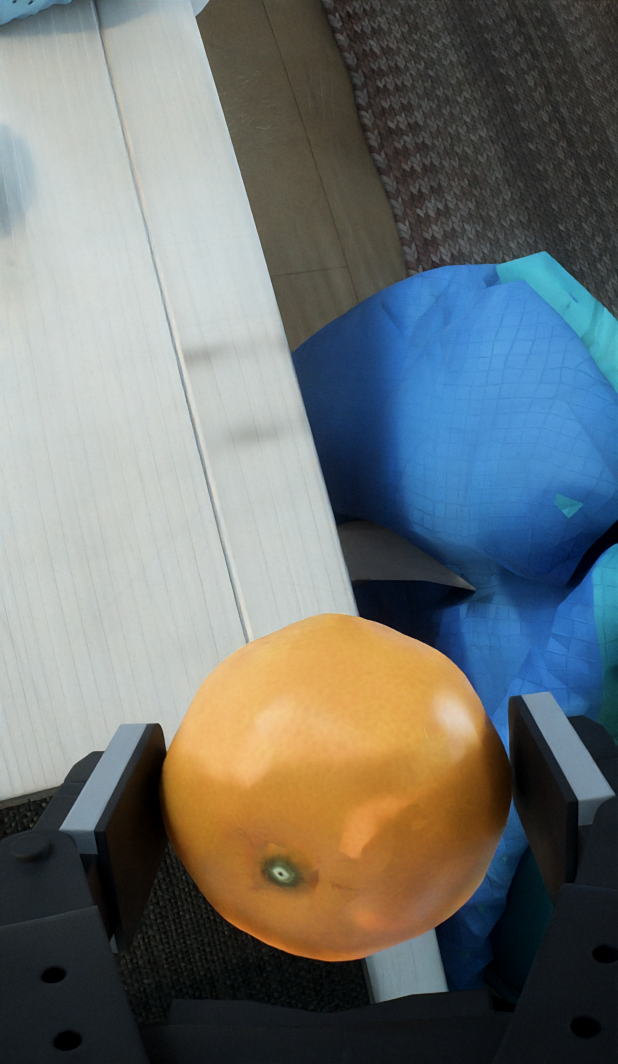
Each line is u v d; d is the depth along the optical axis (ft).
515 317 0.821
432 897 0.325
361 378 1.065
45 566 0.680
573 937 0.187
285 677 0.368
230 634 0.715
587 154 4.621
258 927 0.342
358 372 1.081
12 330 0.726
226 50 3.958
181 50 0.870
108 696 0.666
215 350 0.785
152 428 0.744
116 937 0.317
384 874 0.319
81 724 0.652
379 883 0.319
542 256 0.840
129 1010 0.185
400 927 0.325
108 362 0.747
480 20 4.635
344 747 0.336
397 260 3.935
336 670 0.367
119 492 0.718
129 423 0.738
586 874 0.234
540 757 0.332
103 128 0.812
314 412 1.161
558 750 0.329
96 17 0.850
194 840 0.358
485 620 0.873
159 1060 0.182
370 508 0.957
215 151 0.847
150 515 0.721
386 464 0.931
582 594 0.712
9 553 0.673
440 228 4.049
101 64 0.832
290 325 3.641
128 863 0.339
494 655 0.860
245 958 0.629
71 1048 0.177
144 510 0.721
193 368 0.773
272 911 0.334
